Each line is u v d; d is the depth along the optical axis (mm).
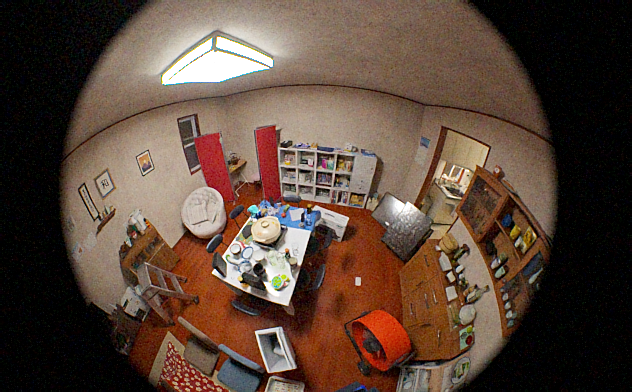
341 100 2186
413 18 130
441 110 1307
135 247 784
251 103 2516
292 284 1046
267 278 1075
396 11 135
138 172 1030
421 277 1087
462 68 236
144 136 1009
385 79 1119
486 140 581
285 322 1185
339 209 2955
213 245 1350
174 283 1048
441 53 245
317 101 2289
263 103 2483
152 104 834
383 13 173
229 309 1205
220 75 741
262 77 1419
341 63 900
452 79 420
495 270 278
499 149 419
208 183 2574
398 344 482
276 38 469
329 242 1460
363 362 636
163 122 1282
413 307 967
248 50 506
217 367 470
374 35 356
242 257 1197
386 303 1314
